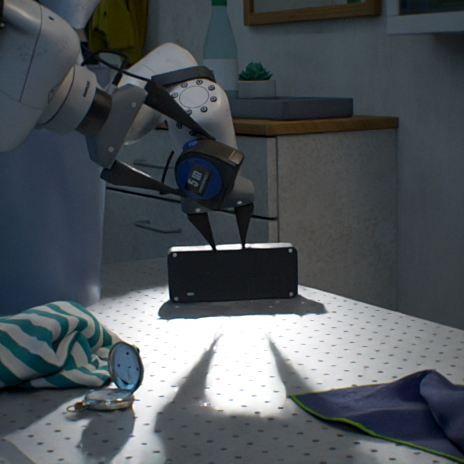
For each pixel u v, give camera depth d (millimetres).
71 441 1009
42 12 1060
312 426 1034
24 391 1172
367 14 2050
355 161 2001
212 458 956
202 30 2627
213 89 1322
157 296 1647
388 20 1873
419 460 935
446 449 955
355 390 1138
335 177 1984
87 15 1350
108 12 2798
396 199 2055
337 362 1255
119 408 1106
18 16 1035
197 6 2637
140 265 1911
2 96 1067
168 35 2778
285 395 1135
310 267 1979
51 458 965
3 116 1073
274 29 2359
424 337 1356
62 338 1200
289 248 1596
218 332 1414
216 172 1280
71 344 1195
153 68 1353
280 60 2351
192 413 1084
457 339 1341
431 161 1963
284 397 1128
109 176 1246
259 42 2415
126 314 1536
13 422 1068
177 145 1350
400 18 1845
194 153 1279
